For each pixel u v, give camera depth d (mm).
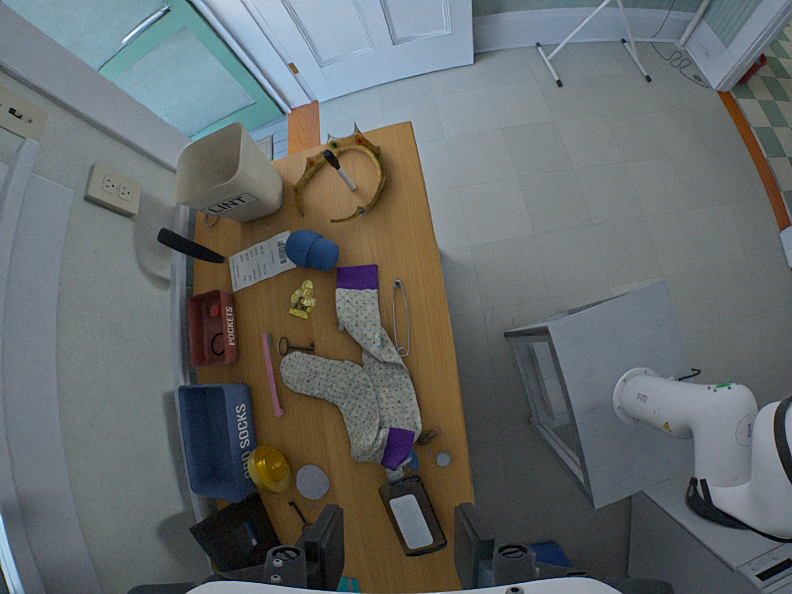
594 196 1316
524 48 1525
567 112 1407
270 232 614
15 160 250
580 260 1292
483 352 1332
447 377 492
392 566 453
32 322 294
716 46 1029
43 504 233
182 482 513
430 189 1508
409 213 552
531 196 1389
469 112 1531
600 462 528
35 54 262
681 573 582
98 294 431
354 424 503
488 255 1394
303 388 524
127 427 433
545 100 1452
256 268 605
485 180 1452
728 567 396
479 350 1337
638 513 956
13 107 253
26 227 293
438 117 1566
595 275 1265
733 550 428
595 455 534
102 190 432
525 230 1372
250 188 500
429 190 1508
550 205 1361
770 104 1067
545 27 1383
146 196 562
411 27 1308
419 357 508
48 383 302
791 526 126
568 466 690
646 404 436
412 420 485
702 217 1157
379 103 1668
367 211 571
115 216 481
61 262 364
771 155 1053
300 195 612
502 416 1267
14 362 256
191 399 543
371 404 498
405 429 481
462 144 1509
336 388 511
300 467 522
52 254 337
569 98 1416
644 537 873
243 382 575
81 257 403
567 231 1325
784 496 142
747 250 1063
